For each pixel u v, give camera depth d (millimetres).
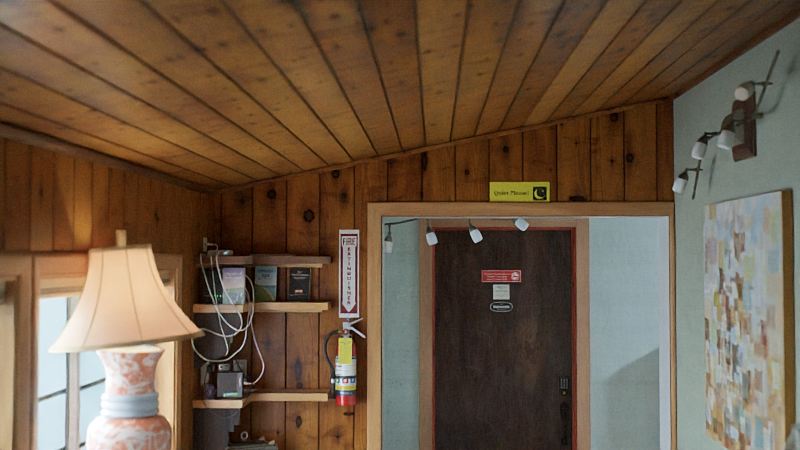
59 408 3556
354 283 5330
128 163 3790
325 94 3262
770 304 3665
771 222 3652
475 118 4609
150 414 3308
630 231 6581
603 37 3249
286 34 2390
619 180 5308
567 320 6668
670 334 5270
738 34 3737
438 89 3608
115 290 3242
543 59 3431
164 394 4563
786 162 3614
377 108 3758
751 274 3883
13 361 2826
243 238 5360
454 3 2417
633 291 6566
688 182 5005
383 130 4391
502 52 3172
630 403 6540
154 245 4250
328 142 4414
